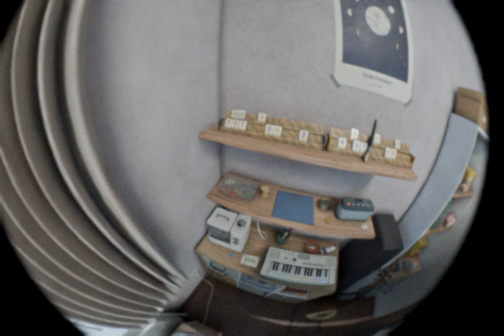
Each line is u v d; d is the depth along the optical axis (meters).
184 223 0.610
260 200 0.644
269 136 0.483
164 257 0.287
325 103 0.520
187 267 0.655
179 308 0.527
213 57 0.610
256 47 0.567
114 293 0.092
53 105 0.082
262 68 0.591
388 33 0.266
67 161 0.103
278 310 0.565
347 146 0.386
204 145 0.686
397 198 0.416
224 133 0.540
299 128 0.464
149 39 0.311
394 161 0.287
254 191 0.704
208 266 0.807
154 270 0.243
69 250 0.056
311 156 0.383
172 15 0.345
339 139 0.394
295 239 0.761
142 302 0.150
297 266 0.532
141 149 0.375
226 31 0.594
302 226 0.482
